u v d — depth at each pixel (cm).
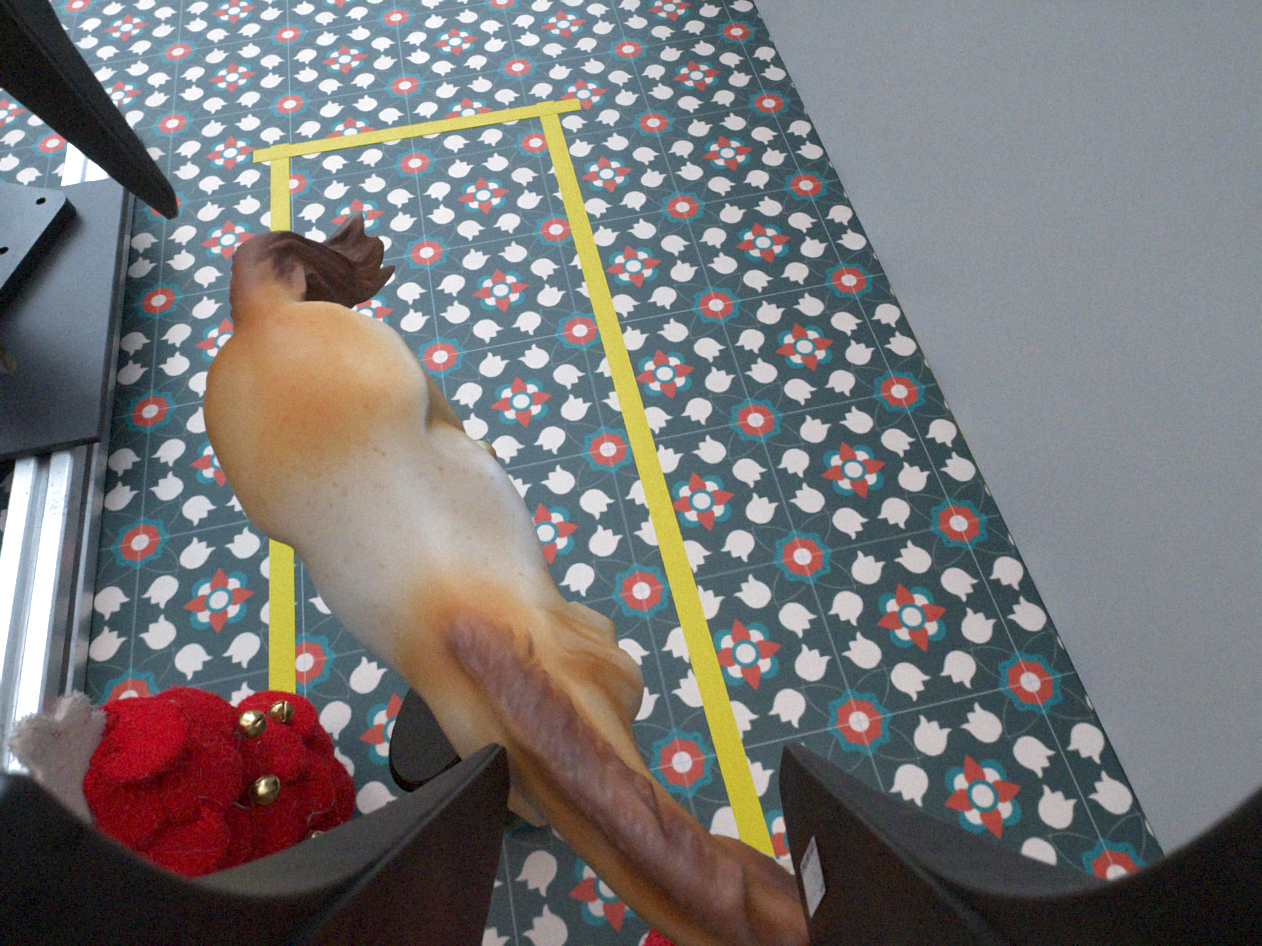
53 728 21.0
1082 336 32.6
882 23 43.4
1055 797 35.2
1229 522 27.1
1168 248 27.4
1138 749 34.3
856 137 49.3
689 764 36.3
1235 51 23.5
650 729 37.0
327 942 6.9
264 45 61.5
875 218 48.9
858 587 39.9
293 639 39.5
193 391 46.6
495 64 59.7
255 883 7.1
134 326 49.0
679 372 46.3
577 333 47.8
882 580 40.1
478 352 47.4
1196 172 25.6
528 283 49.7
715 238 51.0
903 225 45.6
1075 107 30.4
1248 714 28.0
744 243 50.7
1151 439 29.9
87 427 41.3
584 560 41.0
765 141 55.0
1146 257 28.4
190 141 56.7
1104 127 29.1
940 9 37.8
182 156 56.0
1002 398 39.2
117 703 24.0
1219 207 25.1
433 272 50.3
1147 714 33.2
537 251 50.9
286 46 61.4
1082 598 36.0
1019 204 34.9
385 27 62.1
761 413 44.8
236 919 5.6
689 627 39.2
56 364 43.3
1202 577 28.8
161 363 47.6
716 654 38.6
